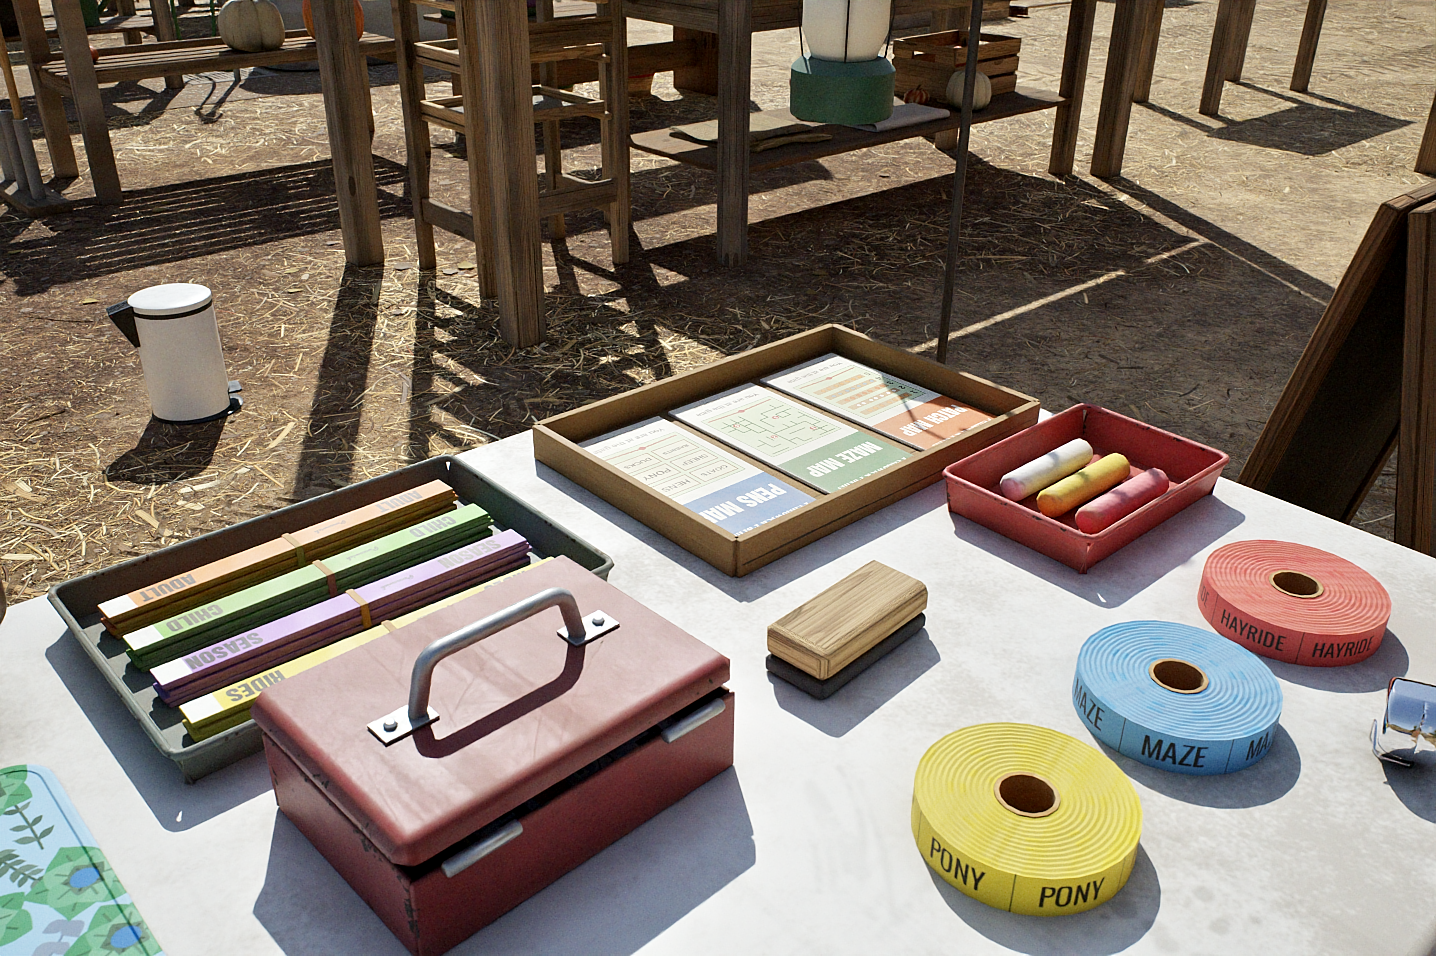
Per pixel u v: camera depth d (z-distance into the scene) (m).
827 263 3.828
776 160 3.757
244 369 3.026
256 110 5.735
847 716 0.719
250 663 0.736
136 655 0.737
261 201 4.365
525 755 0.574
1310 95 6.426
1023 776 0.640
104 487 2.483
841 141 3.998
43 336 3.201
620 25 3.472
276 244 3.924
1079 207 4.441
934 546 0.892
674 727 0.622
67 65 4.098
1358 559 0.883
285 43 4.863
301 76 6.494
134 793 0.654
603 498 0.944
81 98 4.119
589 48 3.472
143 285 3.561
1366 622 0.769
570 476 0.971
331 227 4.096
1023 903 0.586
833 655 0.720
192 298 2.667
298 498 2.453
